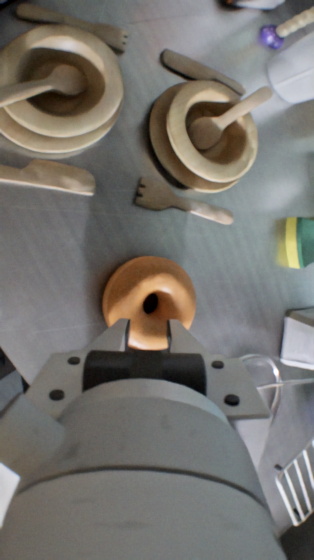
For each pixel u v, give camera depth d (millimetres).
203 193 342
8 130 234
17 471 66
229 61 330
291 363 427
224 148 330
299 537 857
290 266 418
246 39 336
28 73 227
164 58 289
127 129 293
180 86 296
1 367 813
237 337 396
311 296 453
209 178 303
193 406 86
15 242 266
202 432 75
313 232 395
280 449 490
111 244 306
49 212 275
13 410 67
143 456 62
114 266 311
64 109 252
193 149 289
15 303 274
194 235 345
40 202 270
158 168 314
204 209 337
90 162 283
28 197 264
